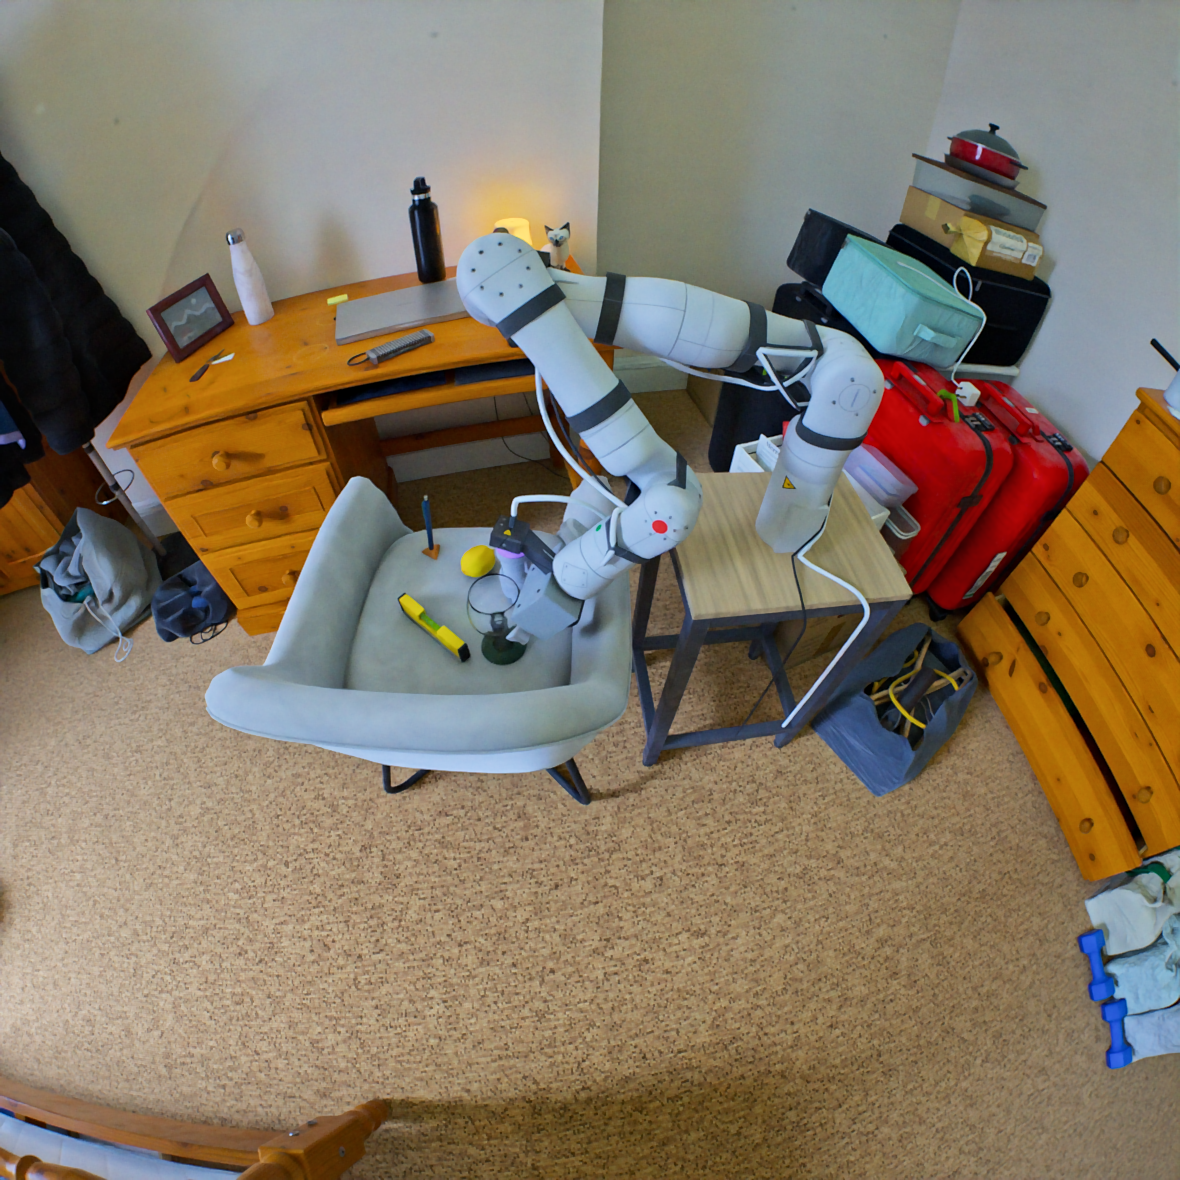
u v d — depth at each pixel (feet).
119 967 2.800
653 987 3.125
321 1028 2.819
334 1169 1.570
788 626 4.180
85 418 3.161
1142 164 2.273
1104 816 2.957
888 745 3.725
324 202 3.473
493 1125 2.508
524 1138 2.460
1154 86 1.697
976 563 4.140
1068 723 3.354
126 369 3.500
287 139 2.945
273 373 3.119
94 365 3.076
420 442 5.468
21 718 3.995
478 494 5.918
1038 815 3.679
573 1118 2.559
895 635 4.489
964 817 3.746
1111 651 3.018
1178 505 2.286
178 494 3.394
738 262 5.889
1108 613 3.017
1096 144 2.608
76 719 4.073
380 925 3.323
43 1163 0.706
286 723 1.528
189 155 2.733
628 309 1.744
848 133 4.531
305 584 2.710
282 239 3.606
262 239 3.542
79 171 2.383
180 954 2.977
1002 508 3.715
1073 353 3.917
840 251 3.862
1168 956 2.192
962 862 3.518
